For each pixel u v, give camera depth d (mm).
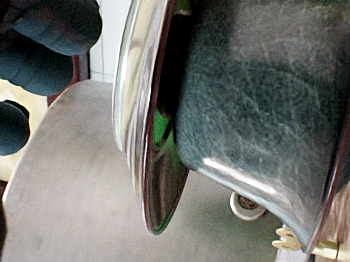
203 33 169
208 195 412
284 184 168
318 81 153
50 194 423
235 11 168
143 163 156
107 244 405
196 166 186
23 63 141
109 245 405
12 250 414
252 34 164
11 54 139
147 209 168
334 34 153
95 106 478
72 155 438
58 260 408
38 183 428
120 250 403
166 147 223
